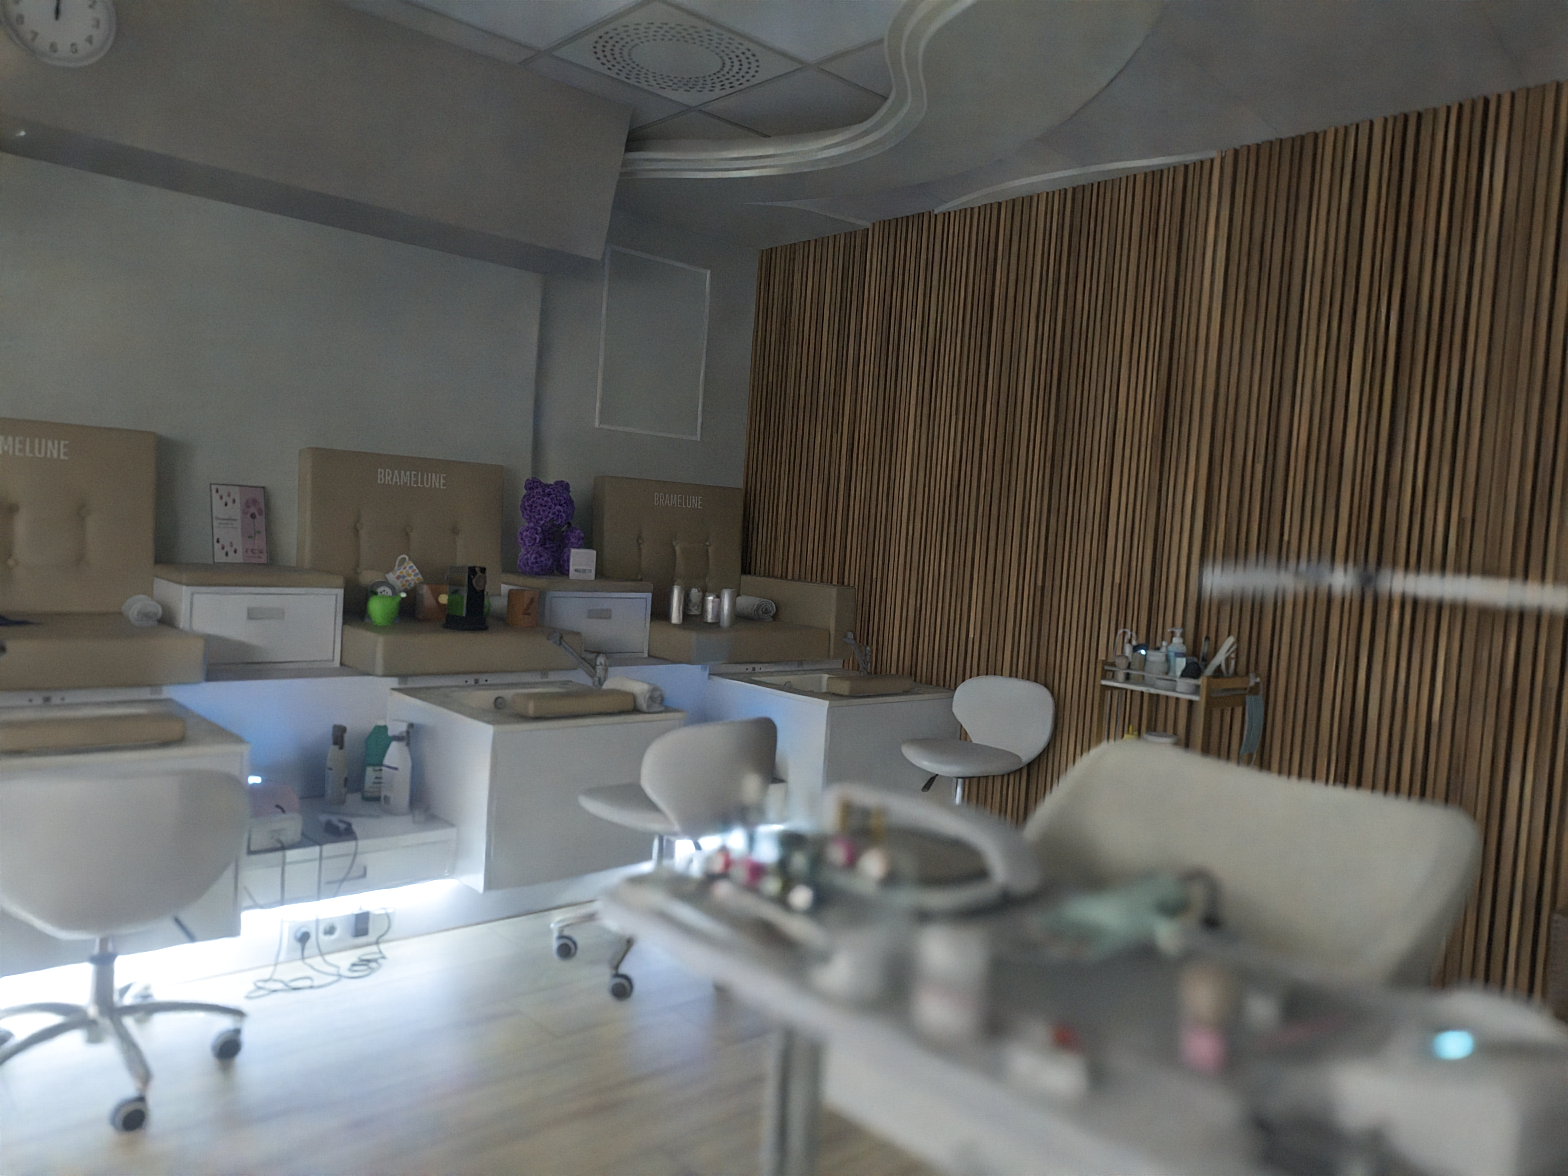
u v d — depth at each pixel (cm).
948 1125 96.8
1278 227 352.7
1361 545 332.5
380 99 353.0
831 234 496.2
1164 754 183.9
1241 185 361.3
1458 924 312.0
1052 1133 85.7
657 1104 233.7
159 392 363.9
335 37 339.1
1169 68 308.8
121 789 203.5
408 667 349.8
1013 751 407.5
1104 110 341.4
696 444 517.6
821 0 315.5
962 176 412.0
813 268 505.4
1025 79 316.8
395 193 365.7
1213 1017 94.7
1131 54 296.3
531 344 450.5
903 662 462.4
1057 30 285.4
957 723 437.6
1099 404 397.7
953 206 442.2
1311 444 343.9
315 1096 227.8
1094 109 341.1
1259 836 168.7
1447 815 149.1
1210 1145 83.4
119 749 248.1
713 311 518.2
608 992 282.4
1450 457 315.9
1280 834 166.4
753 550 530.6
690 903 126.5
